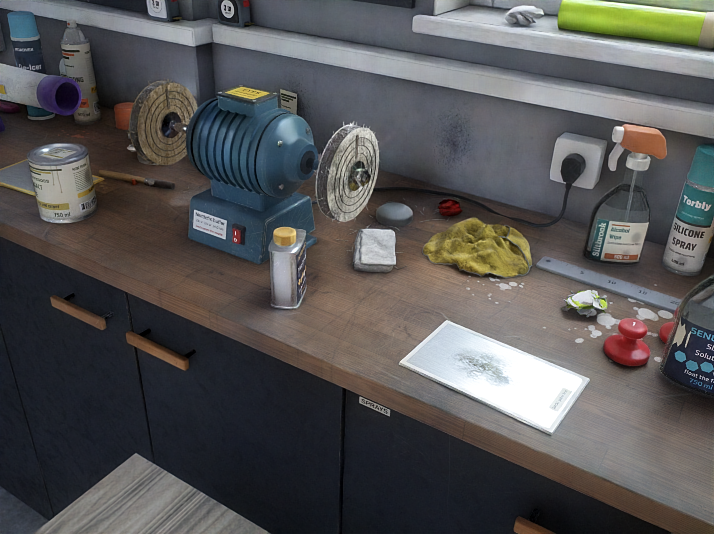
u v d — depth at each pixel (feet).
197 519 3.132
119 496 3.231
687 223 3.693
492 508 2.963
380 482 3.299
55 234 4.006
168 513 3.155
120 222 4.164
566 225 4.323
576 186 4.286
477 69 4.171
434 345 3.166
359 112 4.922
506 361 3.080
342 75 4.868
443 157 4.707
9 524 5.955
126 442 4.552
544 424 2.735
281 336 3.211
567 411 2.809
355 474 3.377
